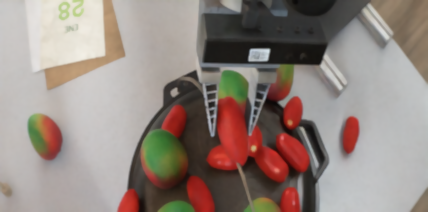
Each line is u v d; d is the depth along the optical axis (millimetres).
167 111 838
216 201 771
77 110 1009
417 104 1019
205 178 785
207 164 792
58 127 953
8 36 1079
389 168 964
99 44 1064
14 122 997
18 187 944
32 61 1051
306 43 423
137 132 992
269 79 536
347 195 944
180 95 874
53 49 1060
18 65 1049
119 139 986
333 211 932
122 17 1095
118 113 1007
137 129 994
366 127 998
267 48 421
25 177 952
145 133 846
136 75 1040
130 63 1051
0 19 1097
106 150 977
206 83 530
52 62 1048
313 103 1018
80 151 975
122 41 1071
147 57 1056
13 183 947
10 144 978
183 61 1053
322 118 1005
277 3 508
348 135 956
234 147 553
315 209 797
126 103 1015
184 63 1051
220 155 765
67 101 1016
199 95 842
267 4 484
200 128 816
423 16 2164
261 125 819
